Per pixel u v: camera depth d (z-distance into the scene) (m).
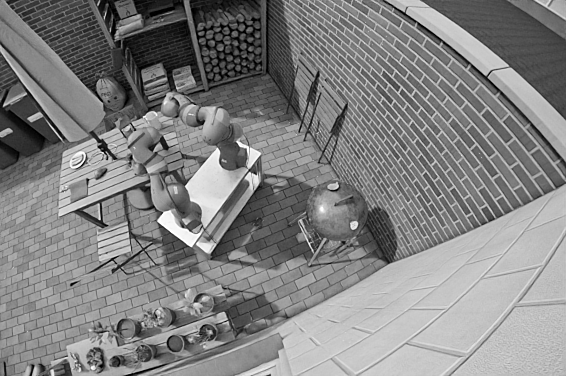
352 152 2.249
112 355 1.255
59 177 2.579
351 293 1.691
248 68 3.499
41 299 1.836
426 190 1.484
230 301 2.050
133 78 2.779
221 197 1.880
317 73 2.243
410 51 1.181
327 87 2.150
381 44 1.363
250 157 2.072
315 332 1.000
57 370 1.464
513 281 0.373
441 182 1.333
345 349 0.602
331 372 0.485
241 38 2.908
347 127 2.168
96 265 2.096
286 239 2.363
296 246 2.332
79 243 2.188
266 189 2.623
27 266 1.980
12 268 1.942
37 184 2.505
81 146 1.942
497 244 0.657
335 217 1.561
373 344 0.535
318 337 0.885
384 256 2.300
